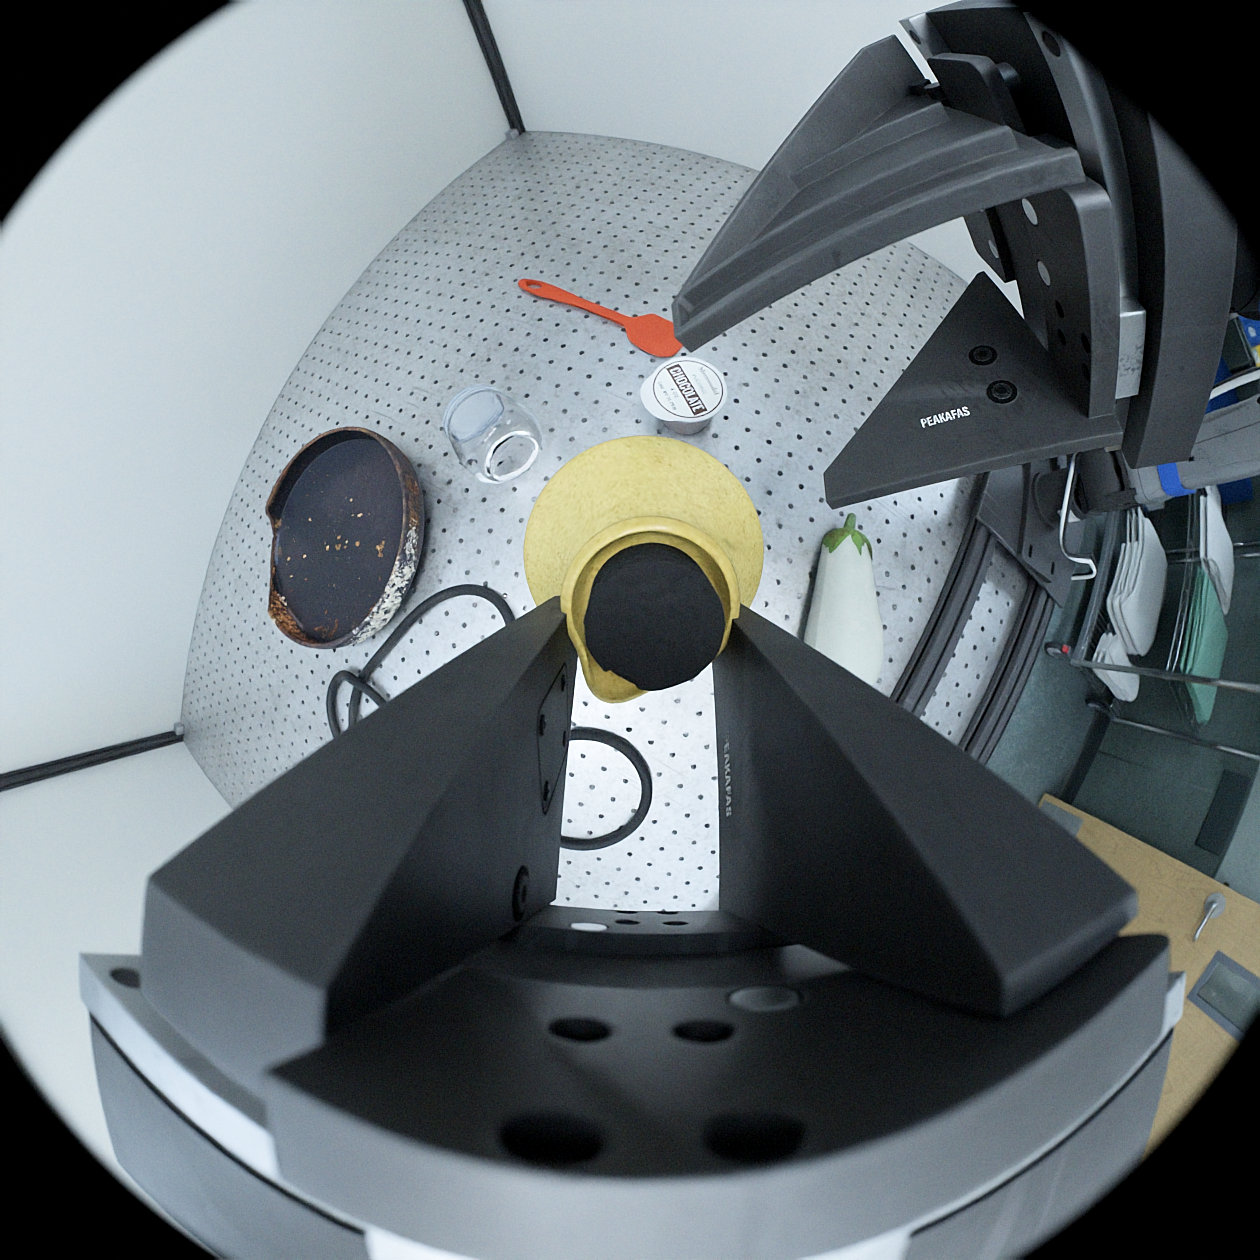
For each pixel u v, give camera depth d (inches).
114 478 8.82
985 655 13.54
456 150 12.70
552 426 14.96
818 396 13.83
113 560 10.43
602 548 3.17
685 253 13.93
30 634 5.78
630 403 14.62
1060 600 11.59
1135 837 23.09
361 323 15.70
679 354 14.31
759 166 12.62
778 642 2.66
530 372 14.94
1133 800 26.36
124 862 8.87
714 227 13.66
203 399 11.87
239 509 16.99
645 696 15.10
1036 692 42.96
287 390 16.36
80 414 5.44
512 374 15.02
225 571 17.28
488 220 14.72
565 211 14.31
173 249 5.06
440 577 15.70
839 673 2.11
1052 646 39.82
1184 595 25.18
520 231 14.60
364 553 15.06
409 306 15.37
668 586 2.80
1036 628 12.23
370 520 14.96
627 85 9.12
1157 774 23.50
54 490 5.55
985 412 2.42
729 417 14.27
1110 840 25.55
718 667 3.70
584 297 14.53
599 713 15.30
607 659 3.05
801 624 14.40
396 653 16.08
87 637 9.73
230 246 7.54
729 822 2.87
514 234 14.64
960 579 12.59
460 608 15.67
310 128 5.40
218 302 9.18
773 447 14.16
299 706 16.90
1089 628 34.93
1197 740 16.81
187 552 15.48
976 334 2.44
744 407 14.18
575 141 13.85
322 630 15.20
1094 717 40.96
